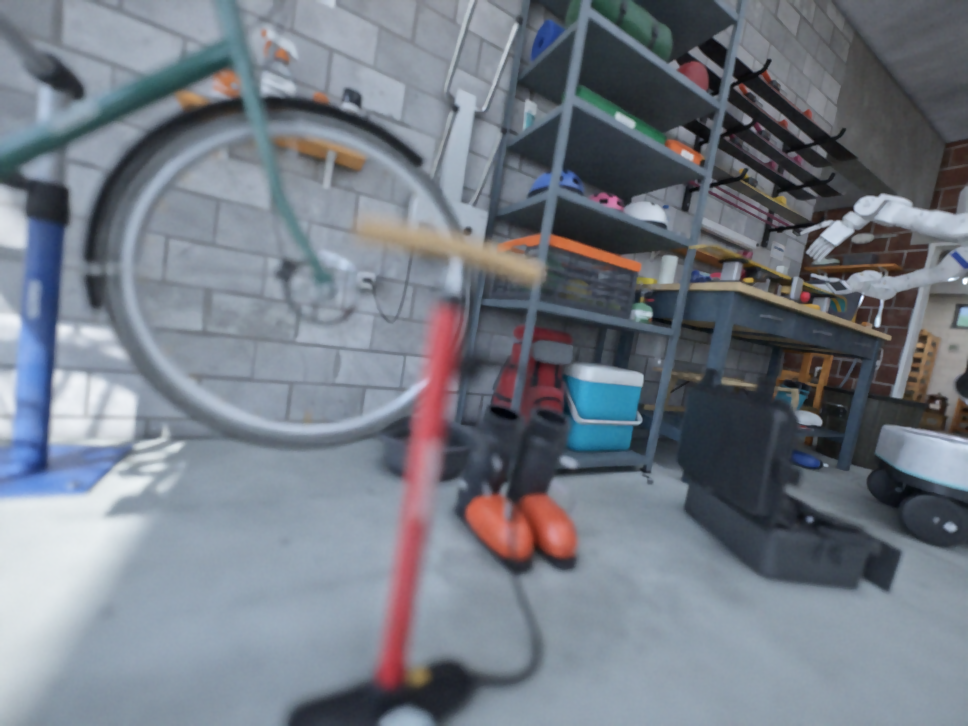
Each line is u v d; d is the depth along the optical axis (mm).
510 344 1772
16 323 1034
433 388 463
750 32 2216
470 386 1707
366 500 1044
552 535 895
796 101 2524
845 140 2880
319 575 736
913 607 967
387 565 797
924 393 6668
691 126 2001
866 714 629
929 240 3796
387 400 1541
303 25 1231
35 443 903
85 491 866
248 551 770
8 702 450
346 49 1295
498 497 960
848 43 2706
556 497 1266
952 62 2852
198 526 821
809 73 2543
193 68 643
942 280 1773
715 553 1073
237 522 856
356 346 1454
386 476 1211
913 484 1446
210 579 682
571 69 1198
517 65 1558
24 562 652
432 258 1540
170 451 1138
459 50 1330
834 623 851
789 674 686
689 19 1538
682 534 1153
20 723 432
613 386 1596
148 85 620
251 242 1251
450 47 1452
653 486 1519
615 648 679
